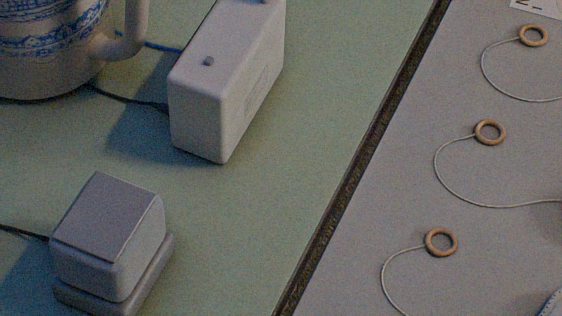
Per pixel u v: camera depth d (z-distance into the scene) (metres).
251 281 0.974
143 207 0.902
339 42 1.130
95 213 0.898
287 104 1.084
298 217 1.012
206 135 1.008
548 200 1.028
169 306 0.958
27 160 1.038
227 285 0.971
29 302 0.956
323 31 1.137
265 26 1.005
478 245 1.001
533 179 1.043
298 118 1.075
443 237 1.005
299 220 1.010
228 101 0.971
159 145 1.052
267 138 1.060
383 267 0.983
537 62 1.123
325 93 1.093
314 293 0.969
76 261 0.886
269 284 0.973
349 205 1.021
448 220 1.015
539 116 1.085
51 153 1.043
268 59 1.041
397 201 1.025
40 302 0.957
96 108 1.074
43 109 1.071
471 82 1.106
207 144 1.019
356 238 1.001
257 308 0.959
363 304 0.965
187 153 1.048
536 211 1.023
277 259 0.987
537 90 1.103
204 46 0.988
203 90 0.962
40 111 1.070
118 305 0.924
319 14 1.150
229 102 0.975
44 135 1.054
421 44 2.111
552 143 1.067
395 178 1.039
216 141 1.009
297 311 0.959
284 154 1.050
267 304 0.962
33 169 1.032
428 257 0.993
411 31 1.141
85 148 1.047
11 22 0.981
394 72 1.110
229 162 1.043
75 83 1.070
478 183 1.039
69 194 1.018
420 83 1.103
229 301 0.962
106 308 0.925
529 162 1.054
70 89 1.072
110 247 0.880
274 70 1.075
